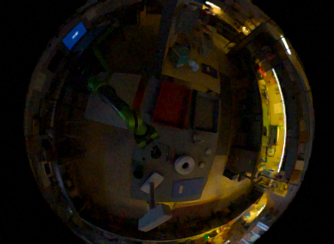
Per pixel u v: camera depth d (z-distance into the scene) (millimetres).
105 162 1217
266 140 949
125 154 1308
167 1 98
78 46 471
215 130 744
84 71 754
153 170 655
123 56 1389
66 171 727
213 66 802
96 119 663
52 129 366
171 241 540
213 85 772
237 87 1851
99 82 226
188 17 328
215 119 767
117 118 707
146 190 599
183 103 736
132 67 1417
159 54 465
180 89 724
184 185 684
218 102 749
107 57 1314
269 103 1080
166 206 297
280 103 748
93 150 1184
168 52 710
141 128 269
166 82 662
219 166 1624
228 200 1674
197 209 1461
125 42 1408
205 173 739
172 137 702
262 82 979
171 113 711
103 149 1232
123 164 1285
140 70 1443
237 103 1848
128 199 1219
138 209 1226
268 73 950
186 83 1153
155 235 672
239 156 1369
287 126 528
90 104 653
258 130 1383
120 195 1197
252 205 1033
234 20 1019
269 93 1051
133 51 1436
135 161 634
